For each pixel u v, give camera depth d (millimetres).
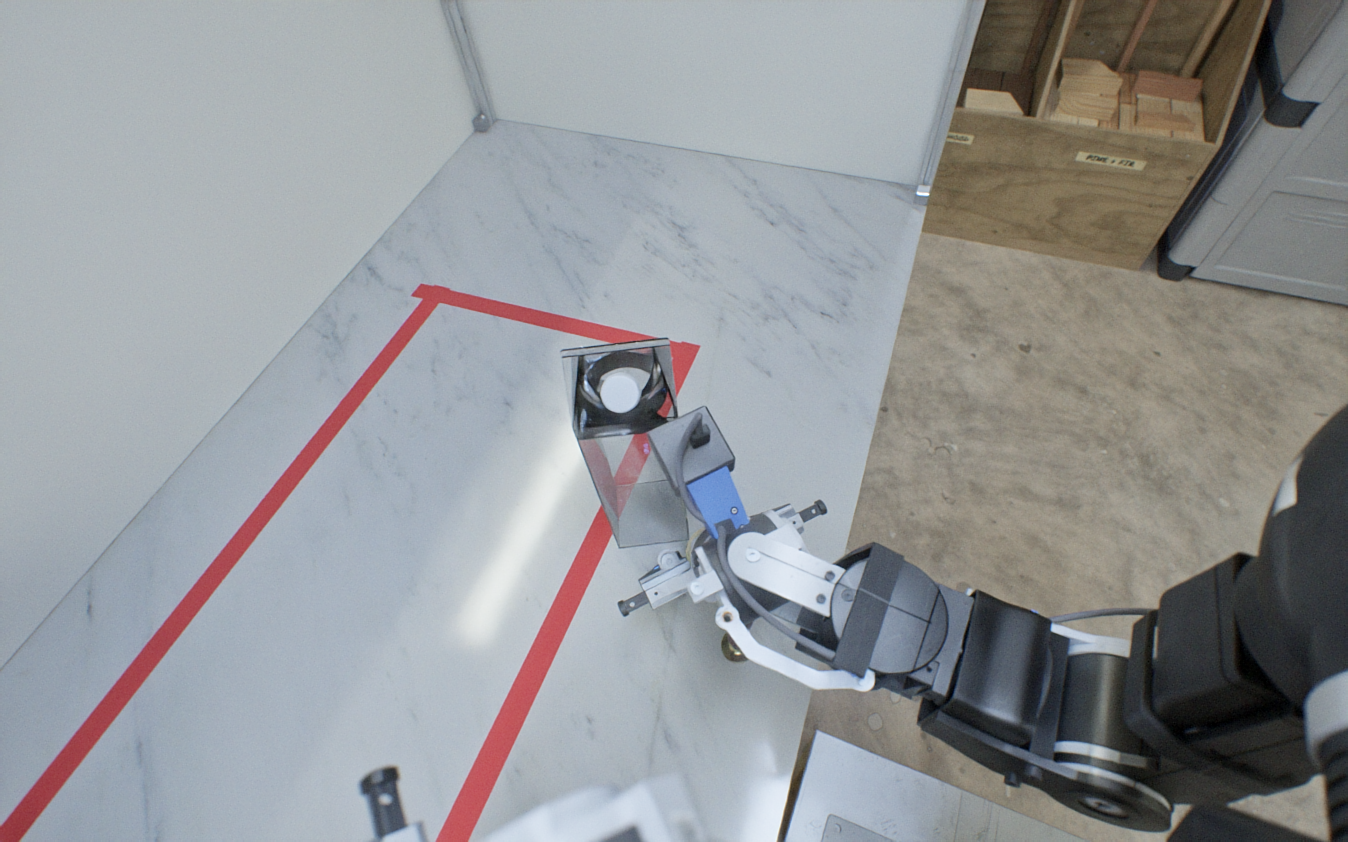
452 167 1008
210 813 537
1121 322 1776
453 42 965
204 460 729
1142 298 1819
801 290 830
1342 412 225
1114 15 1775
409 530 670
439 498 689
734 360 773
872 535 1470
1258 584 237
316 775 549
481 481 698
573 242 900
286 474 714
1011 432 1601
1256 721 250
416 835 223
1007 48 1921
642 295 838
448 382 775
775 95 892
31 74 527
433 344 809
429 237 920
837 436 708
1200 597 279
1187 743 282
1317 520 213
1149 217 1743
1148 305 1804
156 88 613
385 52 852
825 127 906
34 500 602
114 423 651
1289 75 1450
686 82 919
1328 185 1534
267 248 762
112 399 644
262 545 668
